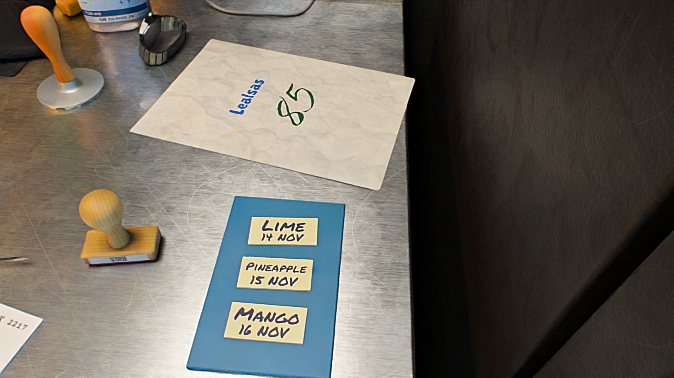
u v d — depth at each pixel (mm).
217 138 522
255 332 369
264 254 418
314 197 471
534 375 281
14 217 446
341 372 357
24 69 599
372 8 722
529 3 328
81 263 415
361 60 630
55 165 491
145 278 406
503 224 349
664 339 168
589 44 236
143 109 553
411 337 377
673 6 174
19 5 629
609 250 205
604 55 221
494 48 407
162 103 560
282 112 554
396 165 503
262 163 500
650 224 186
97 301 391
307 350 362
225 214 454
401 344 373
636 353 184
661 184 173
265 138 524
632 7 200
